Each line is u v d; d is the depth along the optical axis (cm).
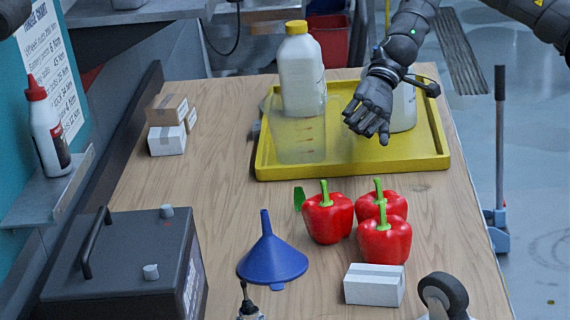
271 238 150.3
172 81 244.8
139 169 195.8
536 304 280.8
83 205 168.0
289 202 175.4
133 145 206.0
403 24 173.5
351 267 143.3
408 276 148.1
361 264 143.9
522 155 374.9
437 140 191.5
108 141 194.5
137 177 192.2
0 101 130.2
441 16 560.0
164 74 256.1
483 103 428.5
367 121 163.3
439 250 154.4
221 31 321.6
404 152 188.4
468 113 419.6
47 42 151.9
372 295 140.3
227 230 167.8
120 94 207.5
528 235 317.9
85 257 123.5
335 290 146.5
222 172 190.4
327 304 143.2
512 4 180.6
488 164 370.5
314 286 148.1
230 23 319.6
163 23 171.3
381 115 163.8
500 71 275.1
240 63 332.2
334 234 156.5
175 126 203.2
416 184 177.0
